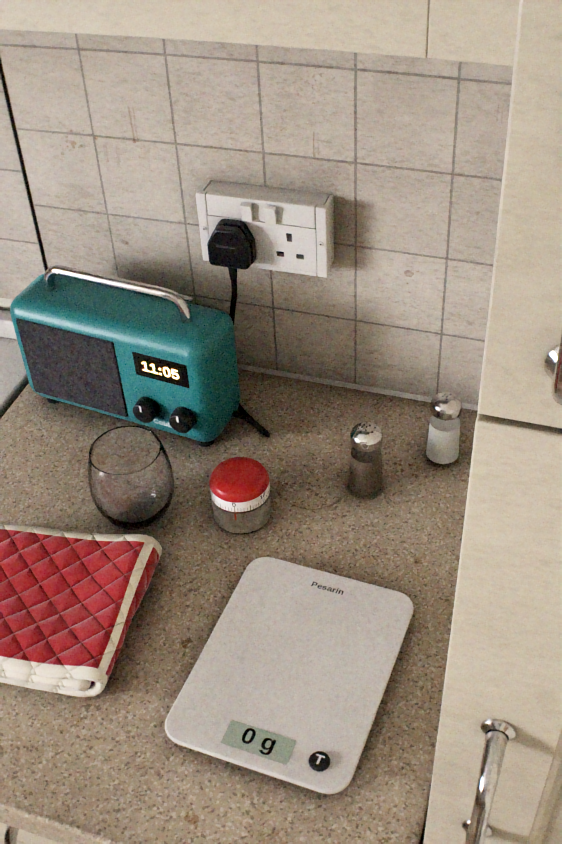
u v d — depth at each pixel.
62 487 1.096
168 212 1.118
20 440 1.159
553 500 0.437
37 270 1.244
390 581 0.975
